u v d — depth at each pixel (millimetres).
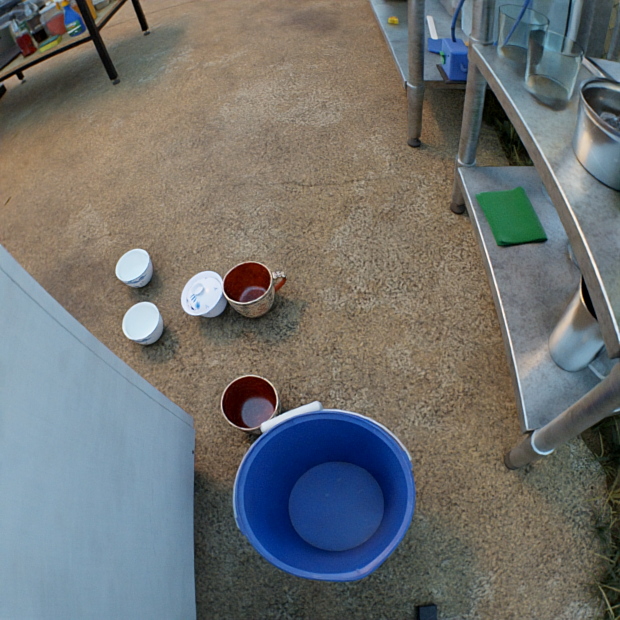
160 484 525
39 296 336
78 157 1330
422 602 611
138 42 1799
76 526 328
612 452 682
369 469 722
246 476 557
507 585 599
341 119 1219
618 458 661
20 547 243
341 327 891
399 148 1130
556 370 627
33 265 1100
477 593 603
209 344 906
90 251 1086
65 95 1639
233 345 899
